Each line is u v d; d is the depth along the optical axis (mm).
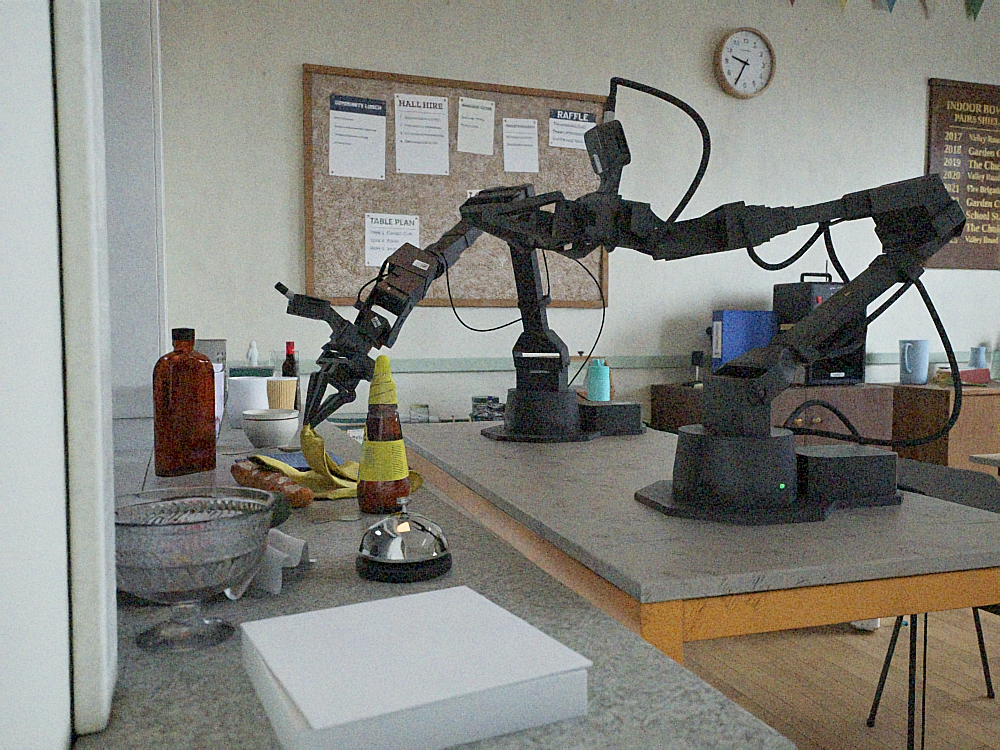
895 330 4178
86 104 440
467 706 448
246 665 539
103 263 482
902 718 2441
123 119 1930
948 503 957
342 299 3211
